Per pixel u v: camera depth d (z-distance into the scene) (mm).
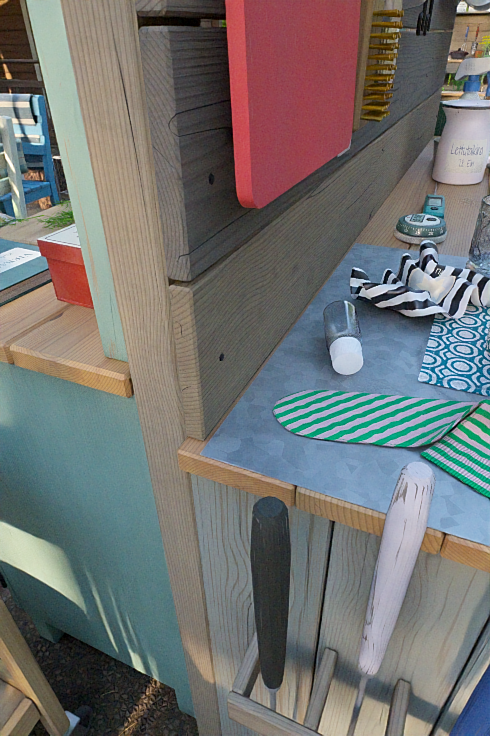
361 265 662
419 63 930
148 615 775
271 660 343
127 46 238
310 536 383
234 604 493
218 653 573
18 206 2093
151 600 740
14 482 717
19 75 7571
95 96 259
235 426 391
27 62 5775
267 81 274
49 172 2788
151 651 854
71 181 382
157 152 261
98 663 1056
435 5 953
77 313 560
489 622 354
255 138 274
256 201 292
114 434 544
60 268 556
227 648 556
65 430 582
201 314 323
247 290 387
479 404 352
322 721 555
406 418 392
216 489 402
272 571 269
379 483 339
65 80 338
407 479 269
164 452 404
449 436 373
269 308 445
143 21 236
